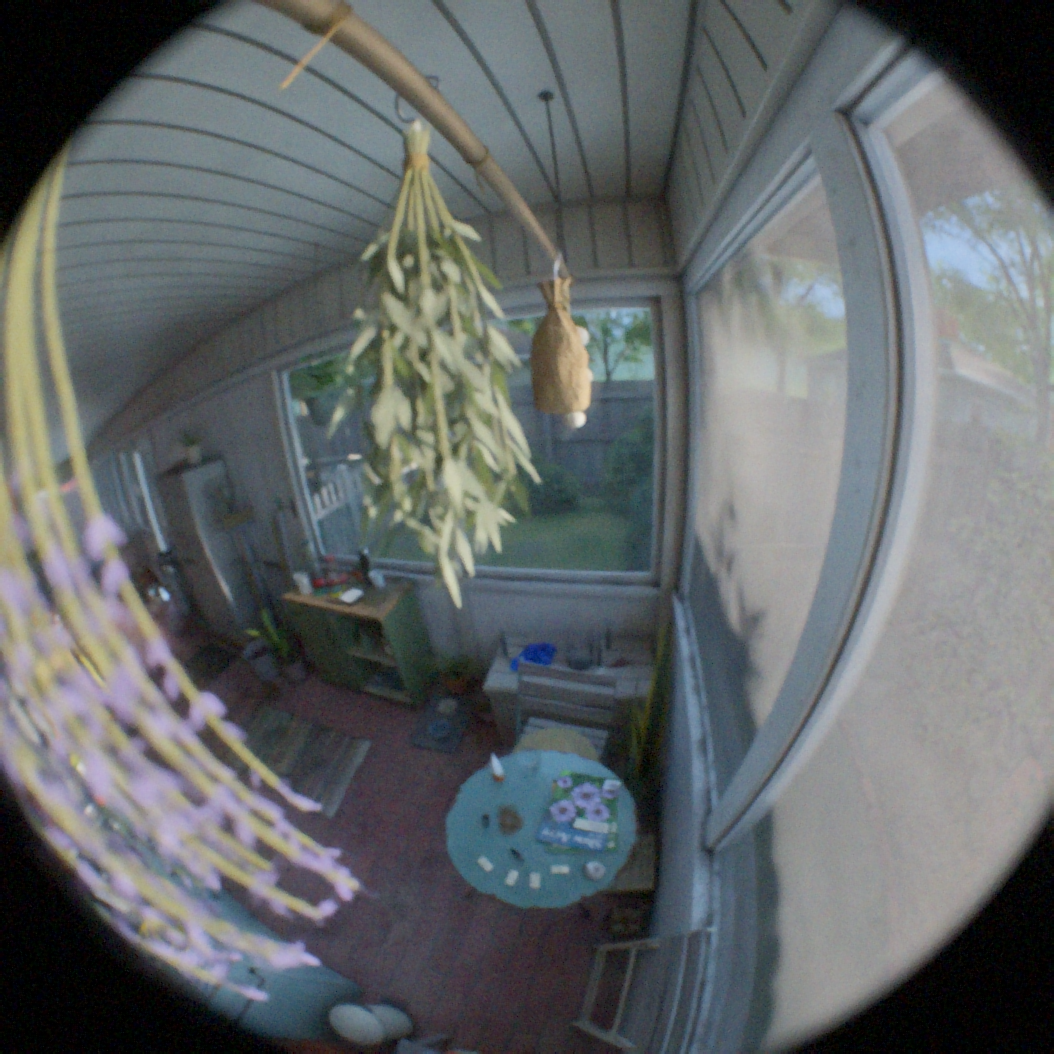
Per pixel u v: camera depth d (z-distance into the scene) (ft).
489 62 1.239
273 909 2.123
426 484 0.727
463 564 6.928
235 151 1.278
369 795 4.852
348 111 1.456
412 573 7.194
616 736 5.510
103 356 3.387
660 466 5.471
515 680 5.638
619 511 16.288
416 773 5.433
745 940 0.849
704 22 0.554
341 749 5.748
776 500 2.174
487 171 0.819
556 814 2.873
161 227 1.593
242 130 1.074
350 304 5.244
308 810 4.273
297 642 9.010
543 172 3.199
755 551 2.584
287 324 5.617
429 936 2.482
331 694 7.223
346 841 3.862
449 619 7.423
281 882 2.698
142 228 1.361
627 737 4.105
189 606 9.312
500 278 4.671
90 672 3.596
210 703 0.224
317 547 7.806
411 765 5.598
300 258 4.210
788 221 1.322
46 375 1.942
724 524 3.570
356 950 1.952
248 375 6.418
